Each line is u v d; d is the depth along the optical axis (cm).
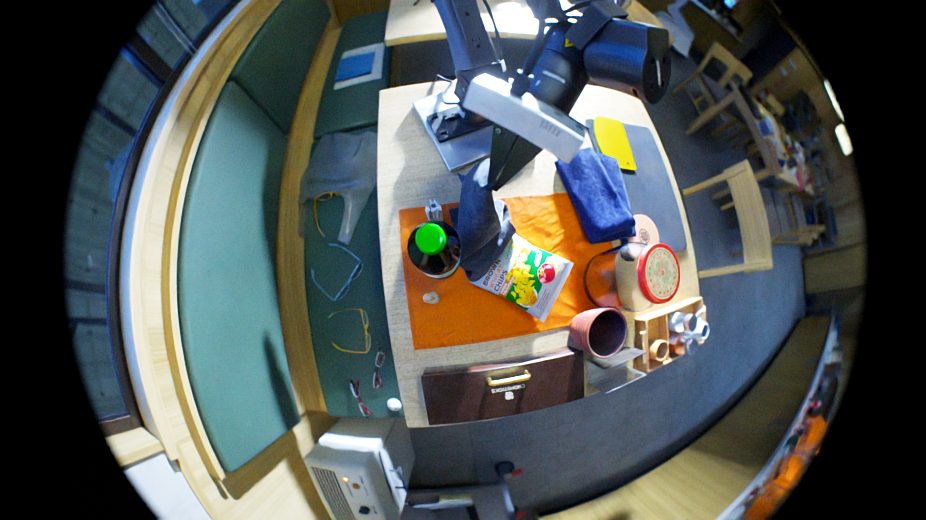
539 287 40.3
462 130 47.3
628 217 43.4
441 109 49.1
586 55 14.9
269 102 55.4
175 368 22.5
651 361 43.6
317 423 75.7
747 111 69.0
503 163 24.9
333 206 74.6
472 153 47.7
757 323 120.0
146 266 20.7
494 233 38.6
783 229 87.8
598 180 46.0
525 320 44.6
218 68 32.5
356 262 72.4
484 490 86.1
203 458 19.4
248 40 36.2
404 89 51.2
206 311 33.5
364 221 74.2
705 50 170.7
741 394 109.7
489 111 16.5
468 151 47.7
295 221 79.5
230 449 26.0
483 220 34.1
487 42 30.4
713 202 132.4
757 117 63.5
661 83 13.5
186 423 20.5
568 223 47.6
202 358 29.0
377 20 90.6
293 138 83.2
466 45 29.7
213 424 25.0
